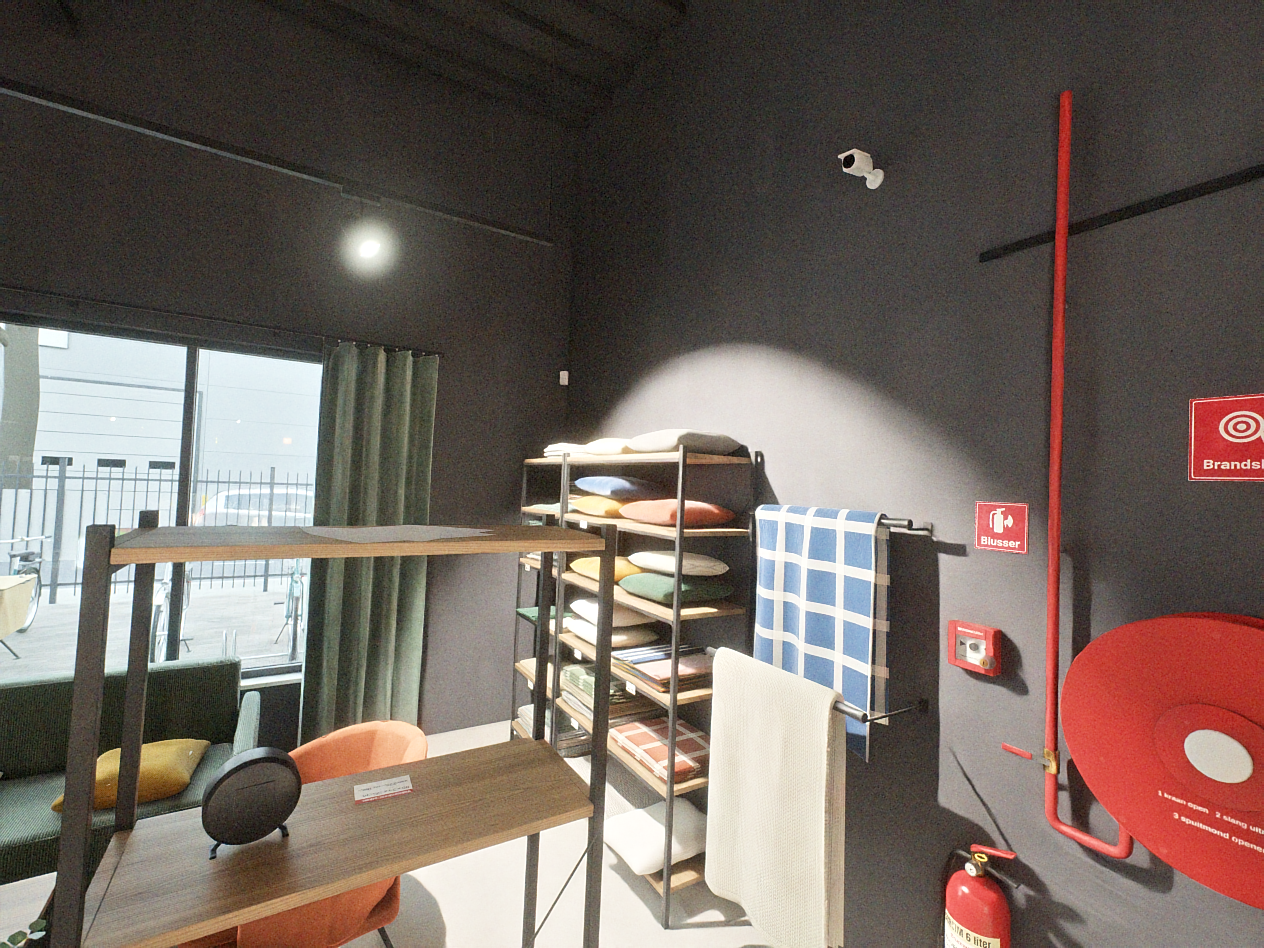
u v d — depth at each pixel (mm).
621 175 3996
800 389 2491
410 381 3906
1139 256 1521
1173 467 1442
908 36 2138
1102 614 1548
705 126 3185
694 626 3040
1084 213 1631
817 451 2394
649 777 2526
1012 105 1812
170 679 2888
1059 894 1604
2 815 2301
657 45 3669
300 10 3510
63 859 743
